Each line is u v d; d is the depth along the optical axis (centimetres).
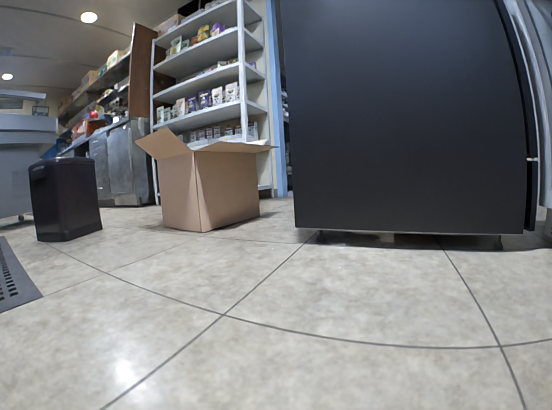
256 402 19.1
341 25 54.7
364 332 28.8
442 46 44.1
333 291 41.4
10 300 29.9
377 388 19.2
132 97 196.8
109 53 283.4
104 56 286.8
